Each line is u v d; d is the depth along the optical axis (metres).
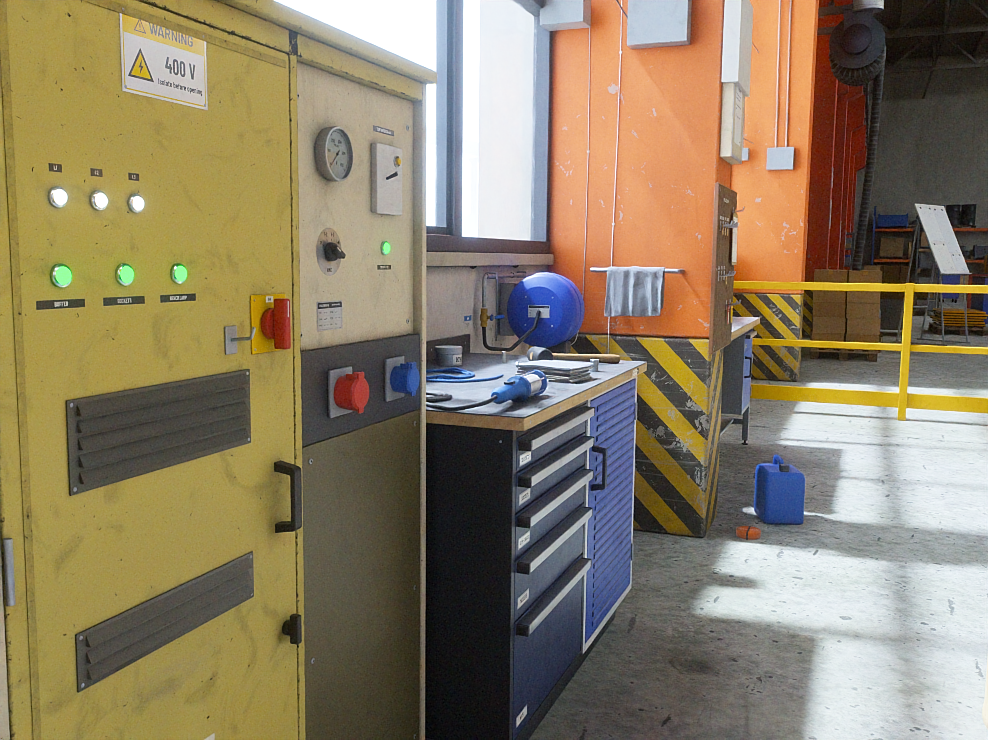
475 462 2.128
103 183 1.198
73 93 1.146
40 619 1.142
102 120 1.191
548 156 4.300
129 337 1.254
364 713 1.933
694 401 4.192
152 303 1.291
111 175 1.210
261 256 1.516
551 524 2.385
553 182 4.337
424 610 2.170
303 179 1.655
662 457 4.274
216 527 1.446
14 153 1.072
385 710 2.021
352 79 1.785
